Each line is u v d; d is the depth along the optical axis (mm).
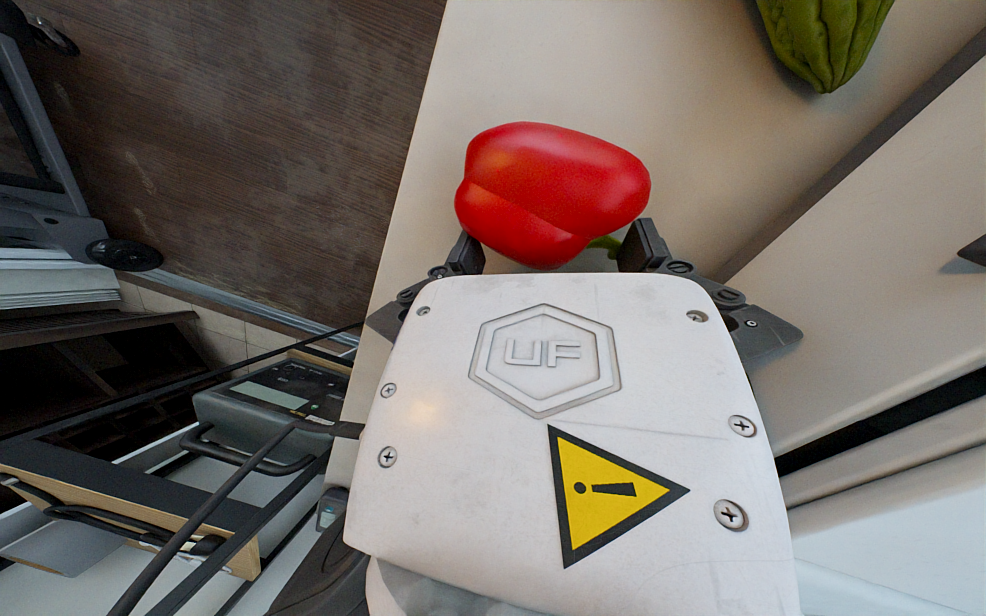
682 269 86
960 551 58
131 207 952
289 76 681
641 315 61
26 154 730
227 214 913
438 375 59
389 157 748
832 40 88
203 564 251
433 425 51
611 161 76
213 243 984
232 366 500
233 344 1271
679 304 61
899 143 87
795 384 76
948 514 52
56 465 281
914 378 57
